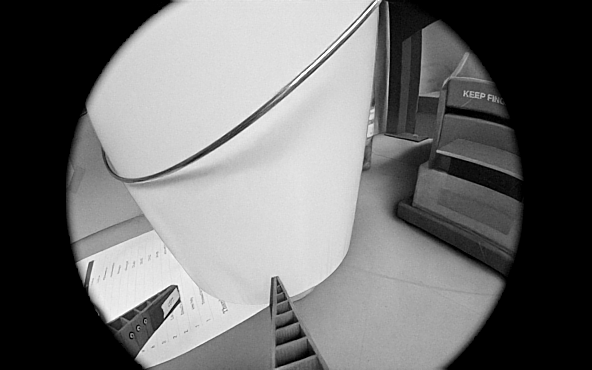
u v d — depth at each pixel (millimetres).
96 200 301
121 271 222
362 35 97
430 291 162
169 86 73
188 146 88
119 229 307
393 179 343
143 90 73
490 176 164
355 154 139
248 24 67
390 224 245
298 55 80
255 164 98
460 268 175
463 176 187
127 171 105
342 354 132
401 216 237
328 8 76
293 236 134
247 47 71
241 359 136
